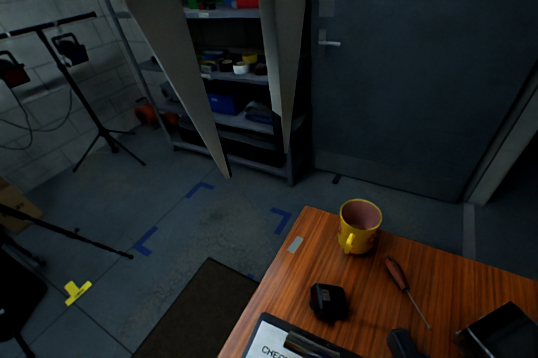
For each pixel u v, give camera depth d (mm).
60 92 2348
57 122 2388
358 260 571
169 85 2157
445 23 1176
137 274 1594
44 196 2262
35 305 1497
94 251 1759
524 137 1351
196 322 1343
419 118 1499
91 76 2535
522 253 1453
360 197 1888
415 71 1356
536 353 359
